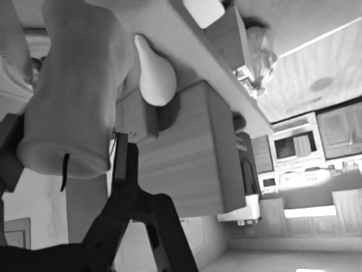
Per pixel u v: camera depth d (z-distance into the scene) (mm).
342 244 3342
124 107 493
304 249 3651
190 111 481
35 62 320
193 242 3318
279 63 1843
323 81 2277
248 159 869
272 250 3926
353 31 1574
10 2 193
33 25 283
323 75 2153
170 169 506
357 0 1305
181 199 486
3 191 91
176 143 499
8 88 404
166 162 514
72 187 493
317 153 3016
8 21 174
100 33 125
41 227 551
